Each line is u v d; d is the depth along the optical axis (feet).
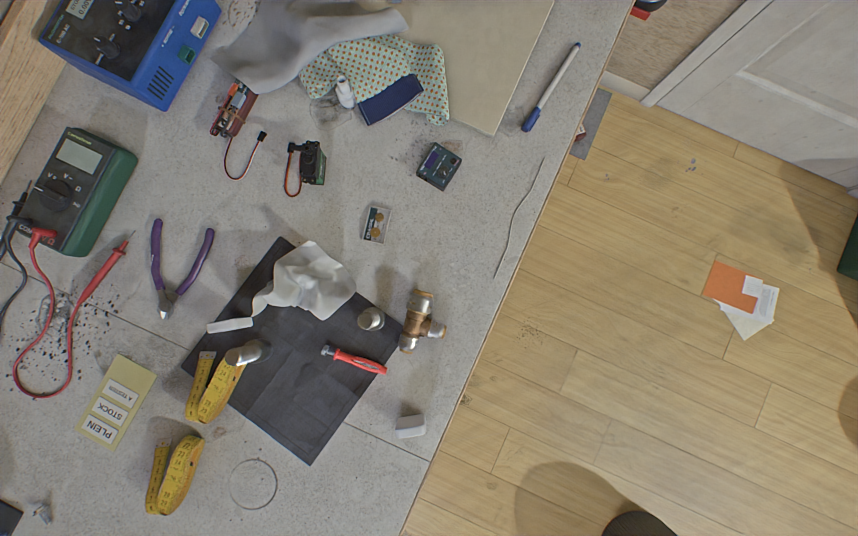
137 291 1.436
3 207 1.455
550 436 4.136
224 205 1.458
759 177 4.324
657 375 4.180
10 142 1.426
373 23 1.380
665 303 4.232
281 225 1.453
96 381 1.414
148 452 1.399
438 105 1.392
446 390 1.416
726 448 4.133
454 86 1.460
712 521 4.085
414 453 1.402
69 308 1.431
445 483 4.100
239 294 1.432
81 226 1.356
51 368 1.417
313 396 1.408
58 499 1.387
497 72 1.464
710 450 4.131
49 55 1.426
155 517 1.384
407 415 1.410
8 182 1.461
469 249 1.450
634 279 4.248
